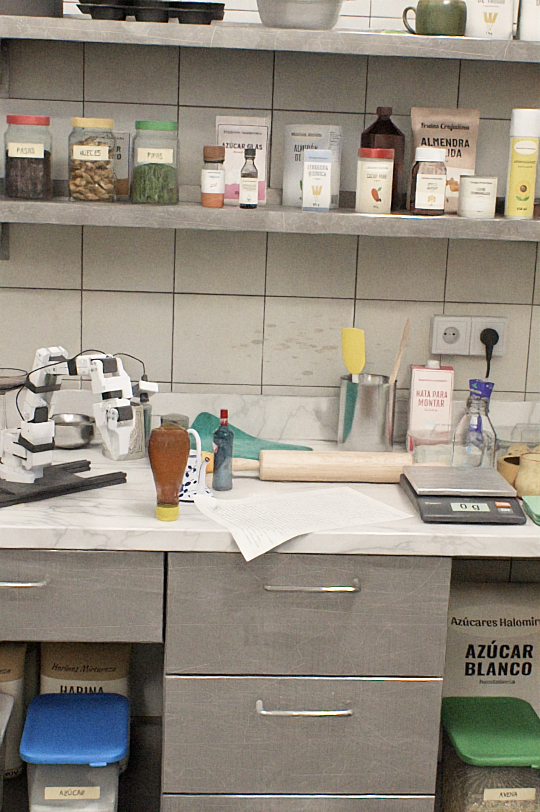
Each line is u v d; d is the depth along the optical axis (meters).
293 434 2.803
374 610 2.188
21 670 2.610
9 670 2.595
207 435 2.782
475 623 2.724
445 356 2.809
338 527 2.167
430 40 2.374
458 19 2.420
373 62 2.667
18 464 2.317
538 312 2.803
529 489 2.362
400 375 2.811
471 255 2.766
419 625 2.199
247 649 2.187
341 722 2.227
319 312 2.770
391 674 2.215
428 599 2.191
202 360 2.774
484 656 2.721
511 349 2.816
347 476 2.445
